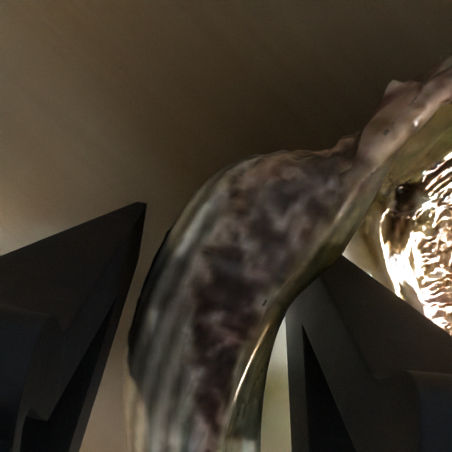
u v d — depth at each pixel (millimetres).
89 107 190
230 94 195
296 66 196
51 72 186
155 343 167
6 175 189
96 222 171
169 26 189
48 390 128
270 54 195
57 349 129
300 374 170
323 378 167
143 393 169
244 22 192
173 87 192
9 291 140
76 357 144
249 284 162
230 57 193
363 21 197
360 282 165
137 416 171
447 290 206
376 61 200
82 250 159
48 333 121
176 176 197
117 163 194
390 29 199
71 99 188
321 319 162
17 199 191
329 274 166
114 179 194
